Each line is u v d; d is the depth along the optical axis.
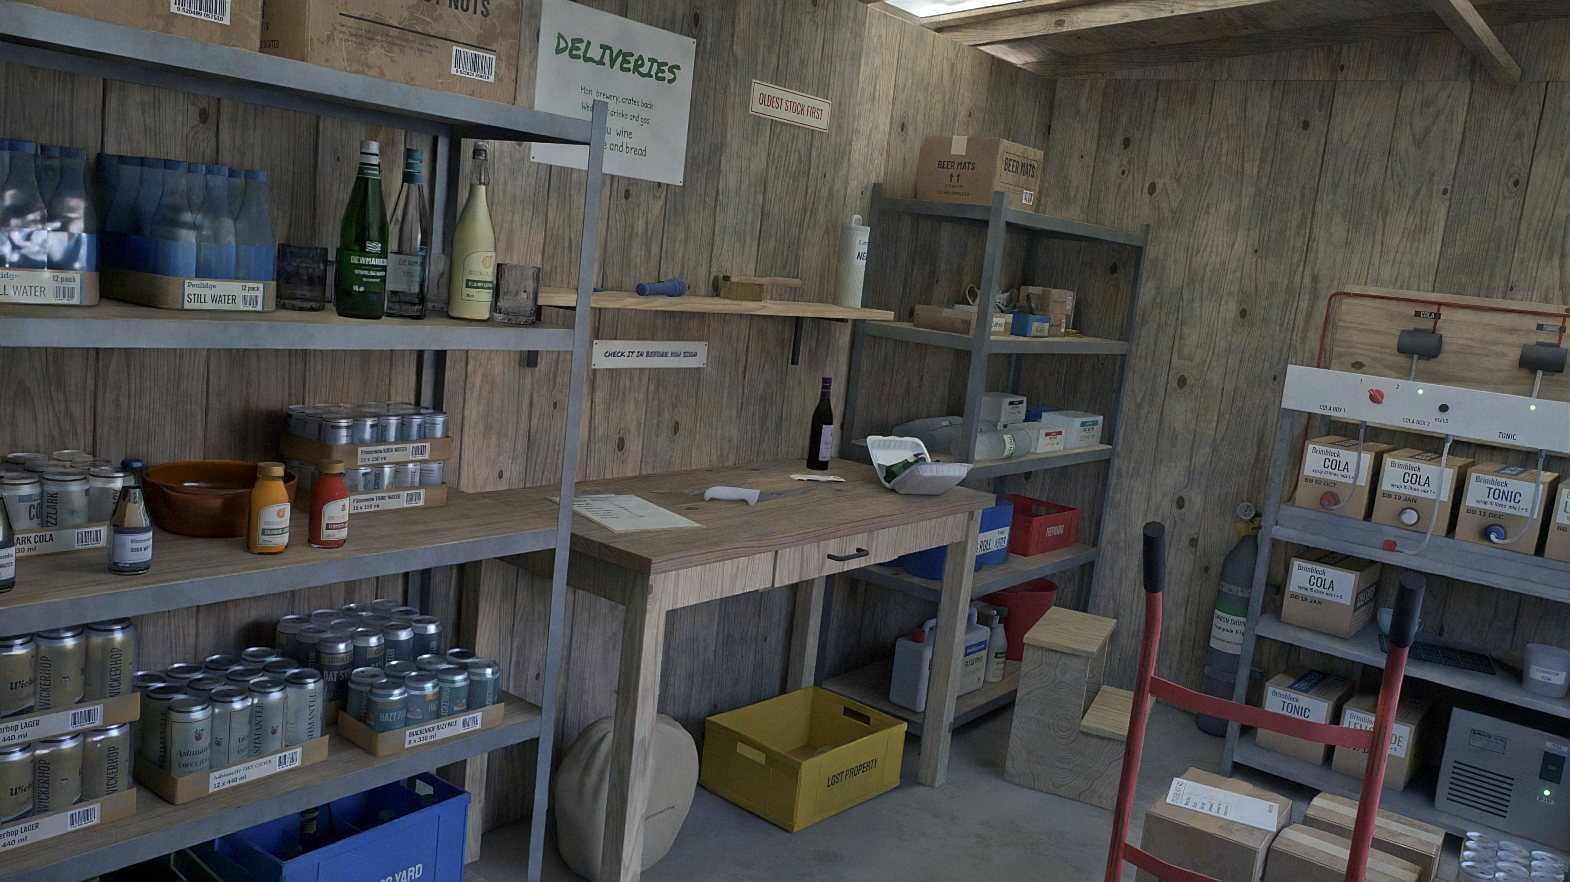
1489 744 3.462
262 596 2.406
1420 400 3.446
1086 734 3.526
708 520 2.735
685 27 3.035
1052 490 4.691
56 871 1.719
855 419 3.939
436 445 2.384
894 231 3.924
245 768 1.991
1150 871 1.941
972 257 4.342
